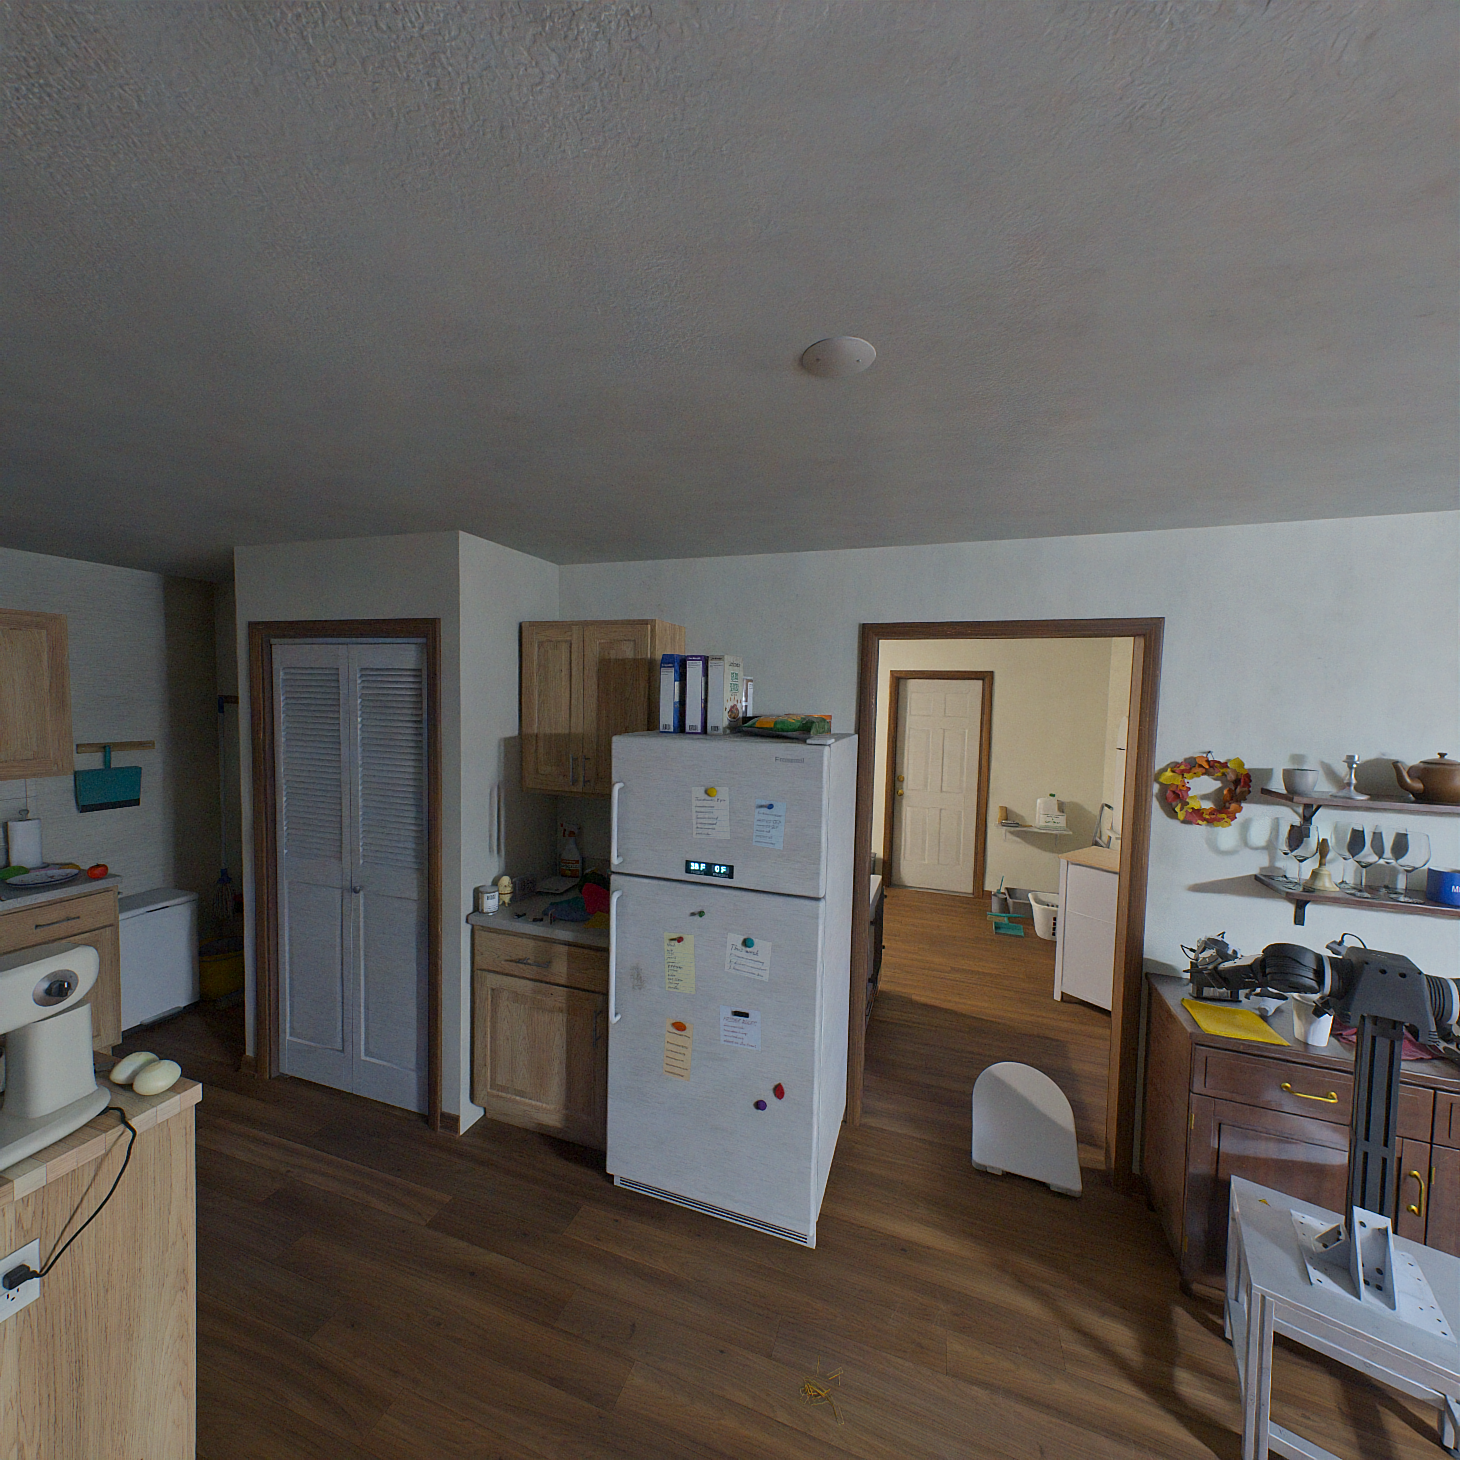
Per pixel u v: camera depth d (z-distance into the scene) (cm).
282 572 272.5
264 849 284.3
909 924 503.7
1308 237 83.6
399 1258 201.6
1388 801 189.0
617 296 97.2
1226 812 215.8
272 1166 239.0
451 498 201.1
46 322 110.5
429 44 61.0
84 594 327.3
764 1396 164.7
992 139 69.4
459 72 63.5
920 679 590.3
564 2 57.0
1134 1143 233.3
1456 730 198.2
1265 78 63.0
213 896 382.1
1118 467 162.9
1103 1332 184.0
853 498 191.2
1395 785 203.5
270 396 134.5
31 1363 120.9
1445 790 186.5
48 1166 120.3
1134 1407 165.5
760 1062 201.2
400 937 265.5
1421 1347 136.9
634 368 118.2
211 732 384.0
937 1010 365.9
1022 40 59.4
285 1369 169.9
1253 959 166.1
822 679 262.3
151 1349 138.7
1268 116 66.9
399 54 62.1
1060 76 62.7
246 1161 241.5
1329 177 74.4
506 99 66.1
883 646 592.6
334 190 78.8
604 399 130.8
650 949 212.3
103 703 336.0
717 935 203.9
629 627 254.9
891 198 77.4
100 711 335.0
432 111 67.8
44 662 290.9
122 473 187.7
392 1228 212.4
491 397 131.4
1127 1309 191.0
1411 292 94.5
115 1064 150.3
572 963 237.4
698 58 61.4
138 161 76.0
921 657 581.8
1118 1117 233.5
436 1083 256.4
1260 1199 174.1
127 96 67.9
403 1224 214.0
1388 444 147.7
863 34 59.0
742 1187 205.5
